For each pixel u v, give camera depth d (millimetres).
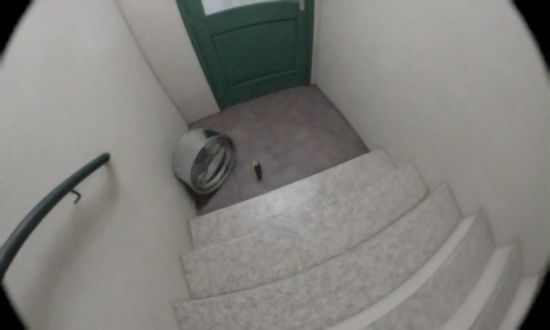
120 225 444
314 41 1306
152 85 995
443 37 307
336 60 1235
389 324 275
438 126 586
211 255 758
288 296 507
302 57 1454
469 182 445
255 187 1289
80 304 121
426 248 494
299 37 1239
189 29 863
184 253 771
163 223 748
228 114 1695
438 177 673
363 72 1007
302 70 1604
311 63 1531
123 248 410
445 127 540
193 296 652
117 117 565
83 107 333
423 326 225
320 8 986
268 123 1576
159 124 1029
